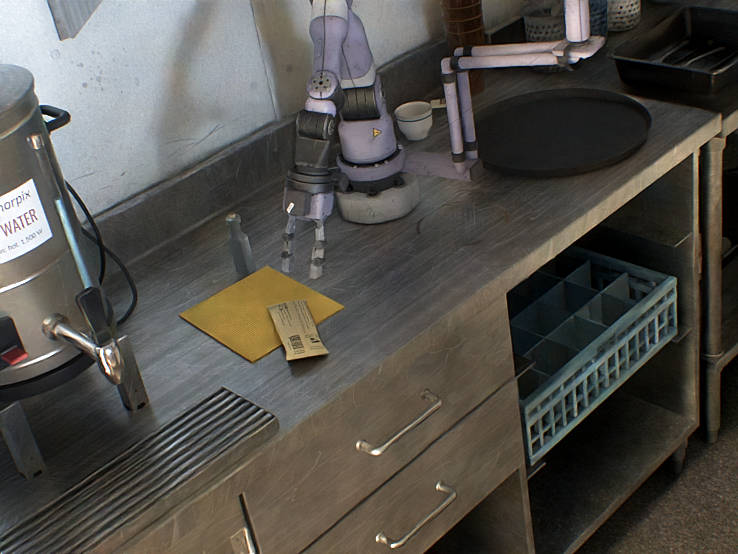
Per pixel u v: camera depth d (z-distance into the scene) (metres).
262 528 1.498
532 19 2.377
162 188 1.923
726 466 2.517
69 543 1.330
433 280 1.709
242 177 2.042
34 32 1.710
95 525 1.350
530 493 2.334
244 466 1.408
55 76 1.755
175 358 1.640
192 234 1.971
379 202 1.872
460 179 1.839
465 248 1.776
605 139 2.016
